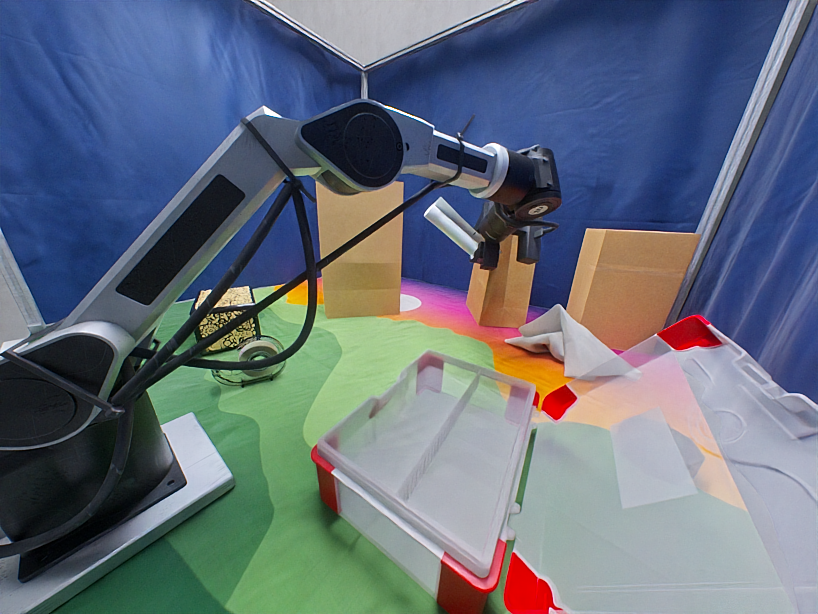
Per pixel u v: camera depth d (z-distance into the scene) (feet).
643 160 2.010
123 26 1.824
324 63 2.971
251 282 2.899
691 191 1.915
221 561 0.651
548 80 2.244
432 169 0.837
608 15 1.948
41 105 1.662
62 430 0.552
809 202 0.994
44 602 0.544
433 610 0.584
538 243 1.444
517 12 2.284
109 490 0.577
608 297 1.778
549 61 2.210
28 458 0.561
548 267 2.596
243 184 0.608
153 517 0.692
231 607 0.576
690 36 1.735
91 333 0.525
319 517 0.754
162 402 1.173
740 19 1.620
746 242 1.348
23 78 1.596
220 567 0.640
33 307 1.751
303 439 1.011
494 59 2.465
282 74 2.677
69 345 0.515
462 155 0.847
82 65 1.727
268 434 1.028
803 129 1.166
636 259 1.668
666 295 1.679
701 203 1.889
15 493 0.556
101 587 0.598
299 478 0.862
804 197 1.105
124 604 0.574
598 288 1.781
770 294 1.080
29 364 0.492
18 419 0.513
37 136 1.681
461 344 1.837
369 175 0.667
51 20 1.613
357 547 0.689
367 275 2.132
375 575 0.637
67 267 1.903
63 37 1.654
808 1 1.411
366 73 3.317
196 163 2.321
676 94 1.830
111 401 0.558
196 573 0.627
